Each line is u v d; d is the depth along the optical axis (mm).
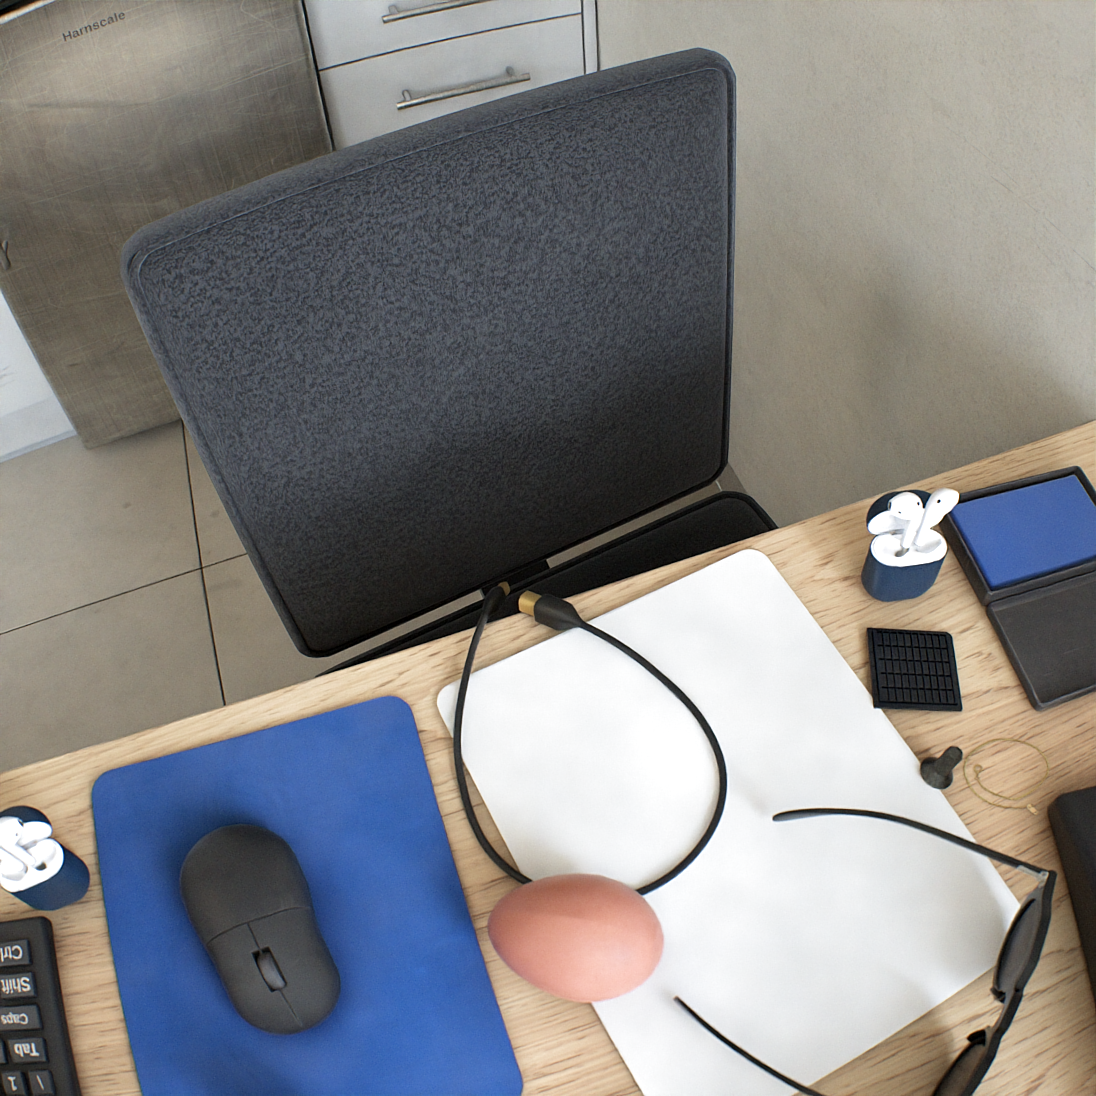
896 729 510
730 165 693
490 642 552
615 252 687
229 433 636
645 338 761
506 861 477
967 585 562
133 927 450
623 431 815
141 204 1286
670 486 906
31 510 1572
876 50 761
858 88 811
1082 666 522
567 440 789
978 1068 356
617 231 673
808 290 1047
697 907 455
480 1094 403
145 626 1425
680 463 890
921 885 454
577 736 512
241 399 619
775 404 1235
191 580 1473
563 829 482
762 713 516
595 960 390
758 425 1311
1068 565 551
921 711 516
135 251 527
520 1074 409
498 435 756
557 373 743
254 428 640
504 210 619
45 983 420
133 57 1108
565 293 698
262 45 1173
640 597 562
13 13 976
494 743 512
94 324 1406
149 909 457
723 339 812
